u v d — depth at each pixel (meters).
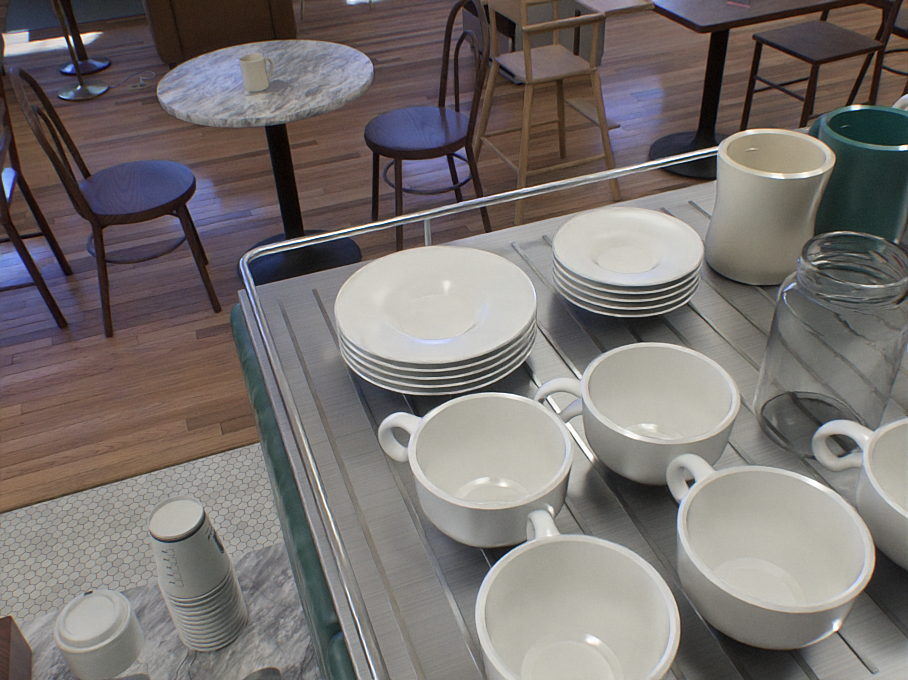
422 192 3.213
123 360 2.932
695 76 4.724
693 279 0.650
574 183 0.773
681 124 4.238
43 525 2.361
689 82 4.659
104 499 2.428
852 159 0.679
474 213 3.627
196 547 0.898
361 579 0.487
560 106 3.793
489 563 0.490
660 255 0.671
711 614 0.419
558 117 3.843
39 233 3.252
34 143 4.400
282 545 1.098
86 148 4.324
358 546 0.506
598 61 4.816
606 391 0.554
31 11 6.250
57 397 2.792
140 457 2.556
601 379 0.545
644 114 4.352
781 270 0.684
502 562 0.417
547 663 0.433
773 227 0.664
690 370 0.544
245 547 2.270
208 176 4.013
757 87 4.563
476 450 0.532
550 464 0.512
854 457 0.488
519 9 3.125
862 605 0.460
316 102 2.701
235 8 4.792
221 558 0.937
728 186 0.666
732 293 0.692
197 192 3.891
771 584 0.464
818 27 3.901
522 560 0.425
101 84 4.968
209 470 2.500
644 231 0.692
